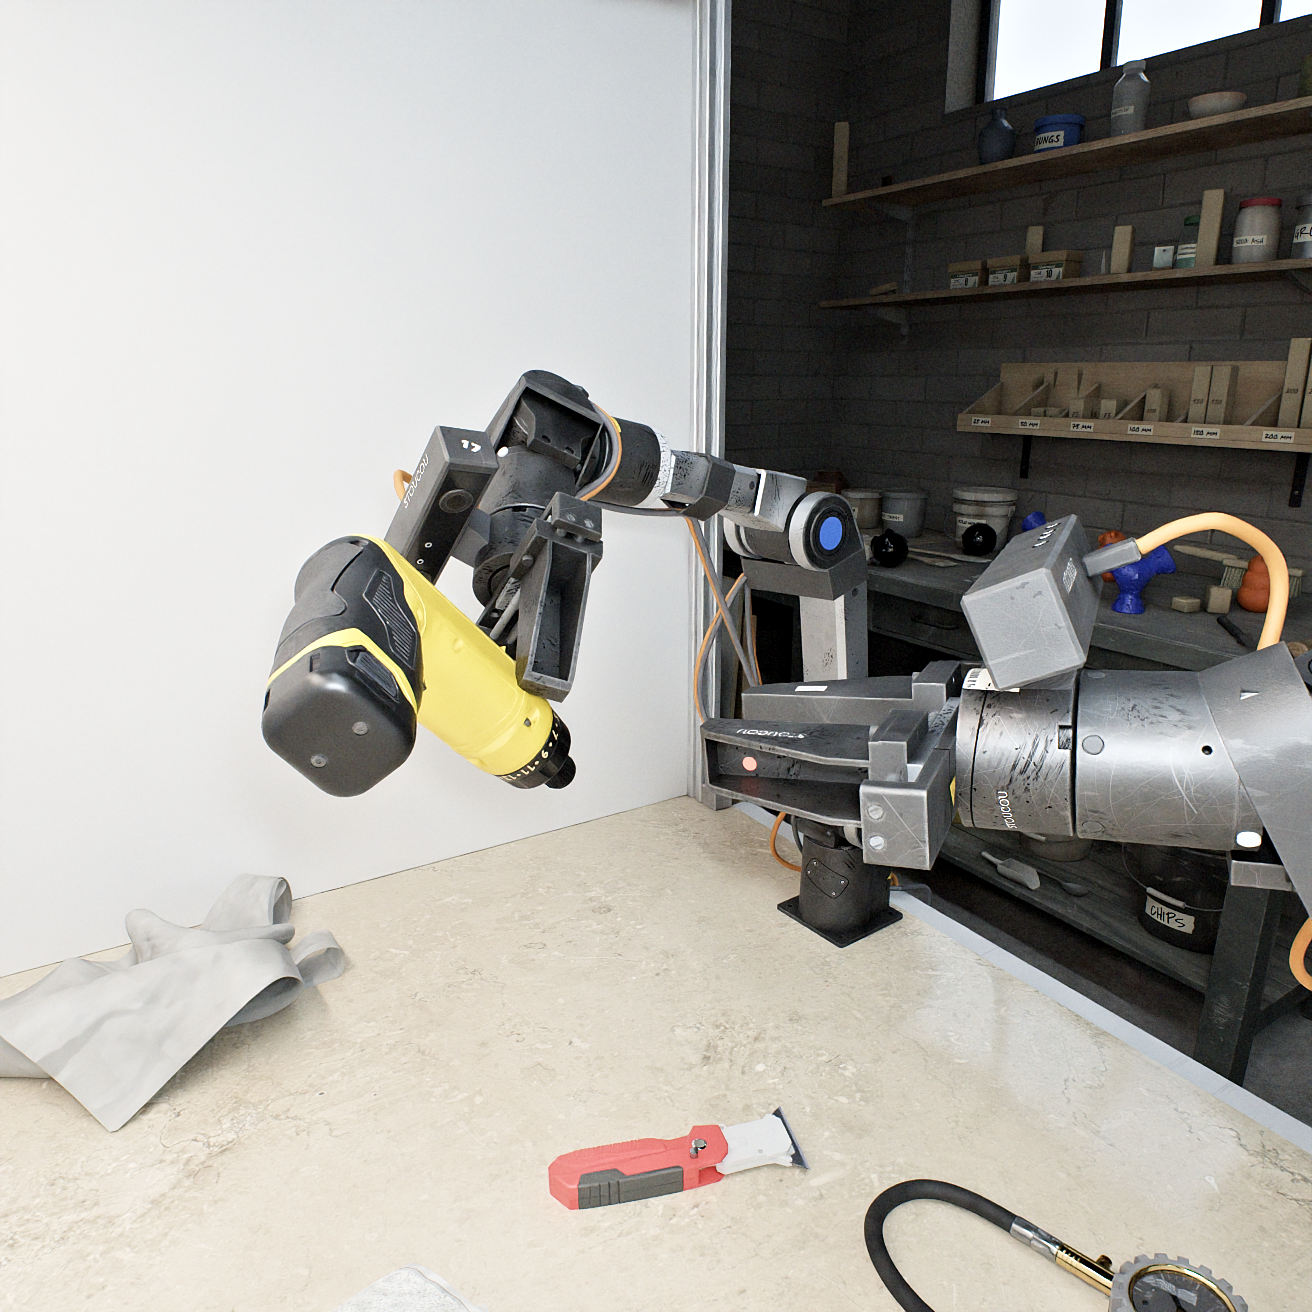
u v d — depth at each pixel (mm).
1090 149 2032
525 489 546
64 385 760
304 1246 577
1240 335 2040
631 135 967
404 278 882
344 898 974
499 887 996
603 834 1113
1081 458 2411
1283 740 273
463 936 908
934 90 2605
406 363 902
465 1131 669
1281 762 274
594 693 1107
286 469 867
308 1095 702
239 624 878
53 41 701
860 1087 711
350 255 852
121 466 796
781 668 3295
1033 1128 669
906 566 2296
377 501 919
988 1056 743
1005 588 264
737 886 998
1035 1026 777
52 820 831
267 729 297
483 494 505
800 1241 581
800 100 2794
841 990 826
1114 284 2071
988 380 2611
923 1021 785
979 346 2618
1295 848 279
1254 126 1815
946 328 2703
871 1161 642
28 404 750
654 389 1053
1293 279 1792
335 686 295
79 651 812
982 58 2596
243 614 877
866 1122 677
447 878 1014
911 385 2845
